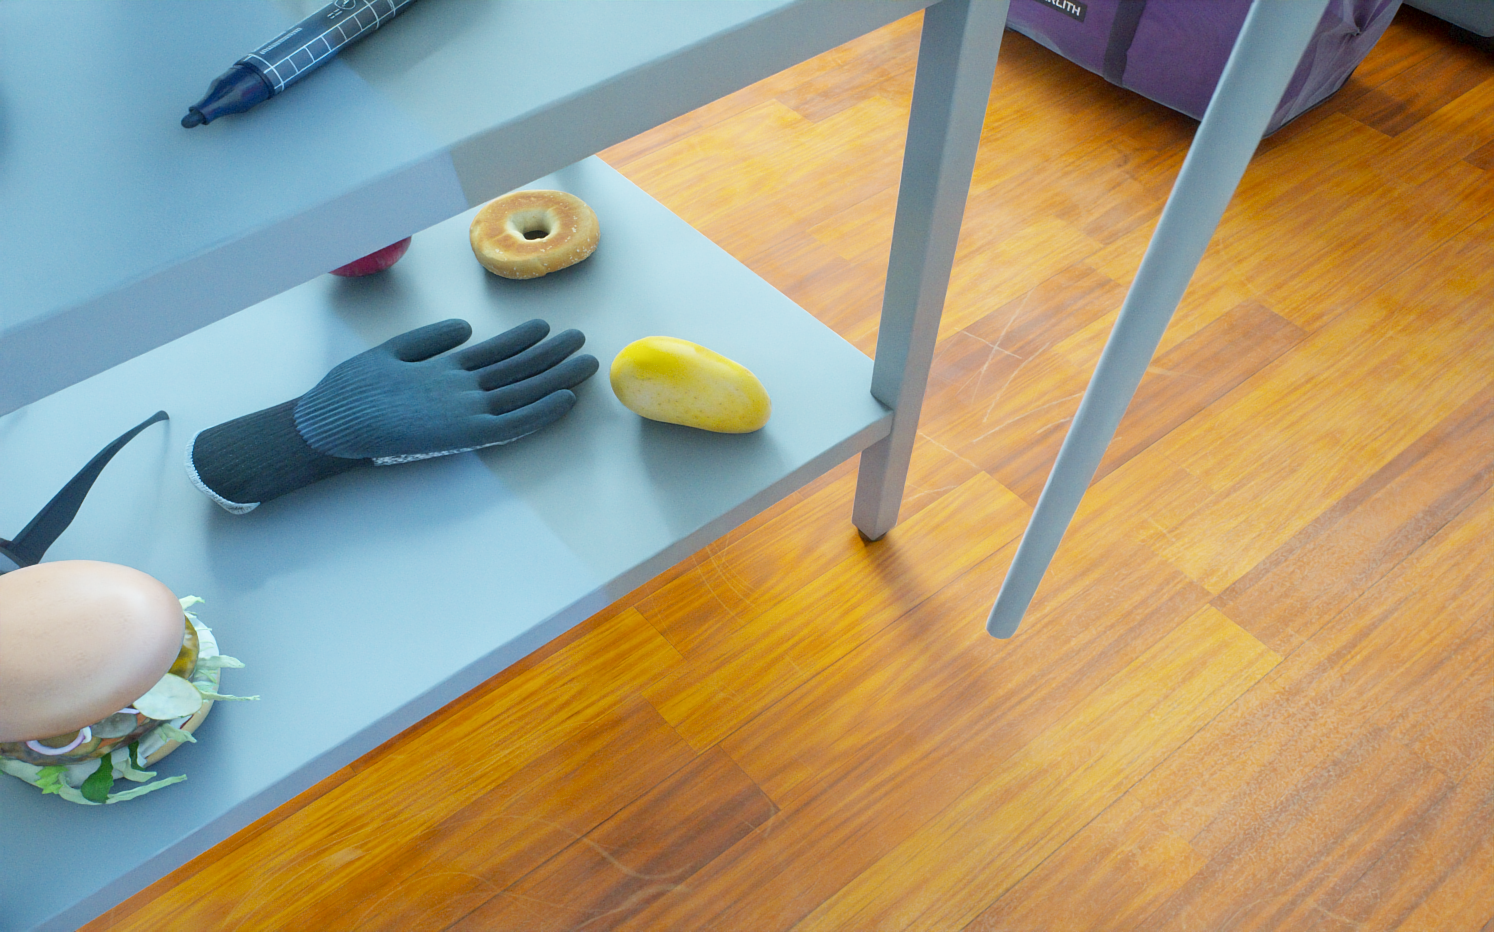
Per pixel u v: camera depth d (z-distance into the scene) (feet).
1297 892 2.372
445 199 1.208
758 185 3.792
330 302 2.586
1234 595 2.809
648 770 2.551
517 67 1.246
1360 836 2.441
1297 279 3.488
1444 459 3.058
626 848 2.445
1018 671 2.690
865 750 2.574
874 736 2.594
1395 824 2.456
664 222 2.740
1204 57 3.628
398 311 2.566
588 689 2.674
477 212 2.771
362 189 1.132
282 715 1.966
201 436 2.246
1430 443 3.092
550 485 2.262
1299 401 3.189
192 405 2.401
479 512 2.224
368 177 1.133
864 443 2.397
